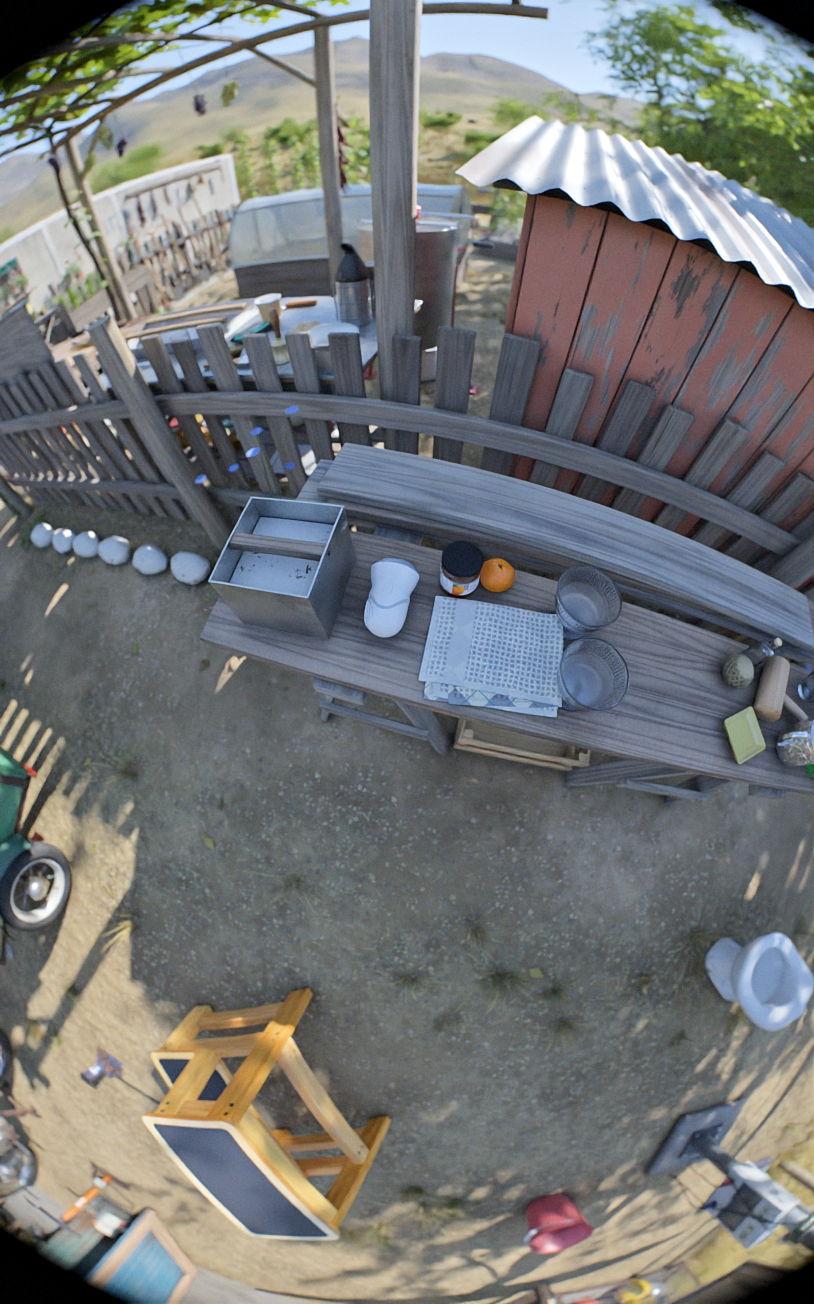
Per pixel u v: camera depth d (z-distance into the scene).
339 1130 0.576
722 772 0.566
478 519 0.667
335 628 0.636
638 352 0.578
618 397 0.691
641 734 0.589
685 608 0.688
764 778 0.561
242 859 1.134
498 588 0.642
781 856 1.146
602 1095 0.801
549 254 0.453
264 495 1.275
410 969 1.030
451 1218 0.468
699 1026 0.892
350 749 1.290
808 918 1.022
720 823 1.212
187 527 1.606
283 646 0.622
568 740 0.584
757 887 1.105
